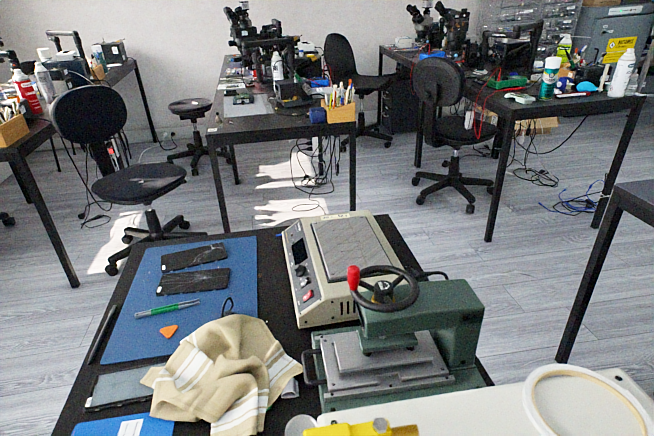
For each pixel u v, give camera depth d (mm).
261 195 2904
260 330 770
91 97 2008
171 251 1011
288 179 3118
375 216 1124
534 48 2439
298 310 759
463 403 359
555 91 2101
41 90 2315
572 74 2202
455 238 2340
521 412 350
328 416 353
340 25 3798
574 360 1594
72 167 3484
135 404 653
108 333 787
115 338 771
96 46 2971
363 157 3436
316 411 628
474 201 2544
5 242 2497
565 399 359
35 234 2563
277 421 616
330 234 902
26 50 3509
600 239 1305
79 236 2522
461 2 3877
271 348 708
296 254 892
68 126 1938
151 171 2148
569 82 2153
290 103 2090
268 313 814
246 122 1915
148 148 3802
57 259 2319
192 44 3677
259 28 3701
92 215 2745
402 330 592
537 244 2259
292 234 960
